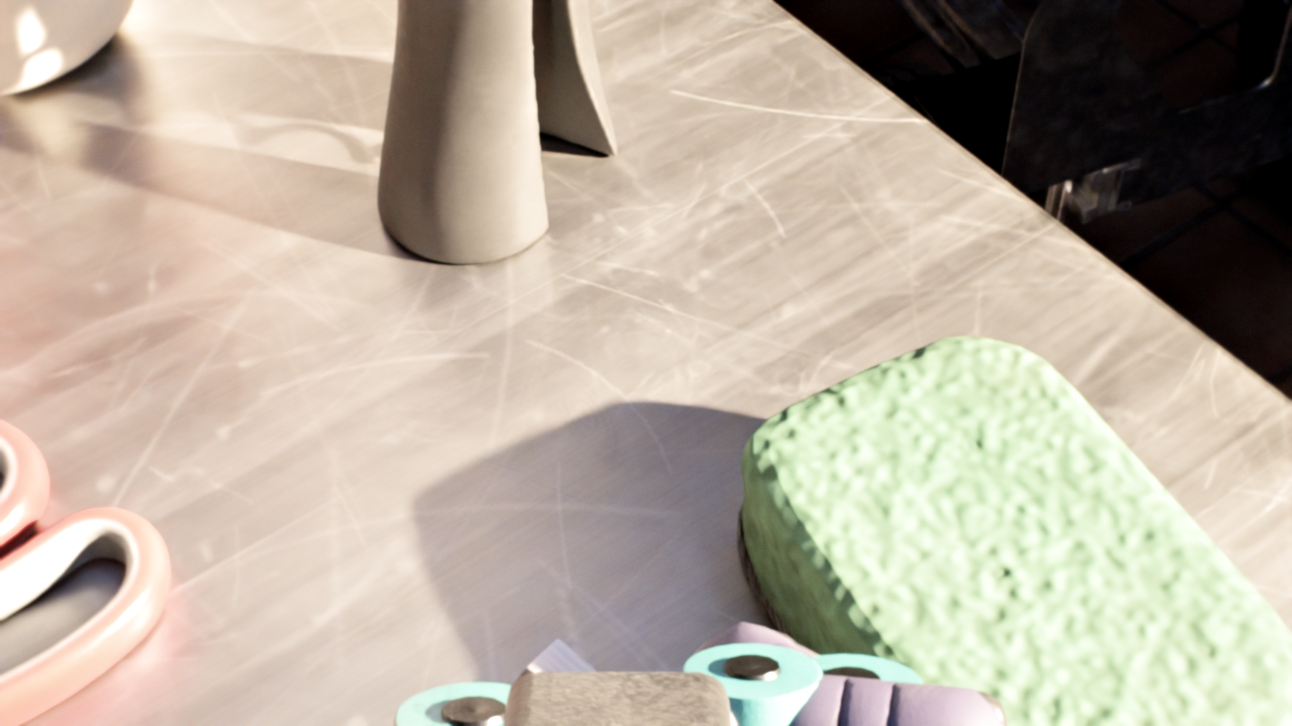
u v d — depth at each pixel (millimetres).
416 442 457
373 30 549
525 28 462
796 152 518
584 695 135
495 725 195
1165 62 1930
